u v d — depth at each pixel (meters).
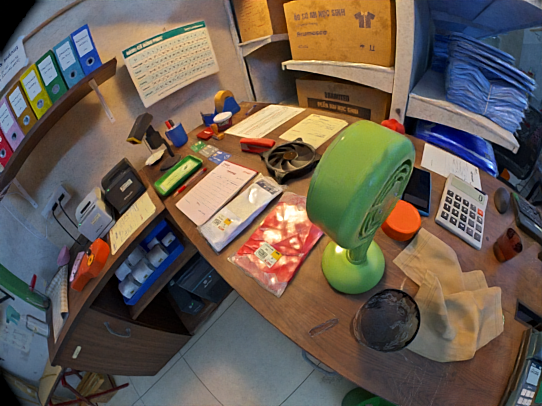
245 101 0.947
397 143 0.116
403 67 0.412
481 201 0.297
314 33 0.525
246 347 0.826
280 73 1.047
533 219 0.213
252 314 0.943
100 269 0.355
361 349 0.214
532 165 0.453
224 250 0.356
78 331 0.262
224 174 0.502
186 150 0.675
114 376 0.608
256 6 0.499
